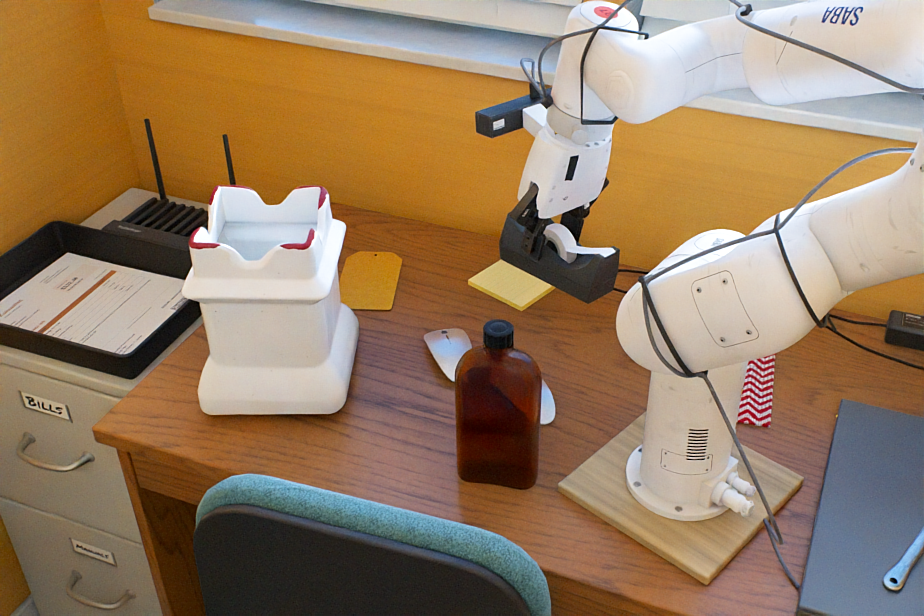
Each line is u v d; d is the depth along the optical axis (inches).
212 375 49.31
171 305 62.14
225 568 40.64
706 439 42.54
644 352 37.71
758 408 50.80
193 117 70.86
